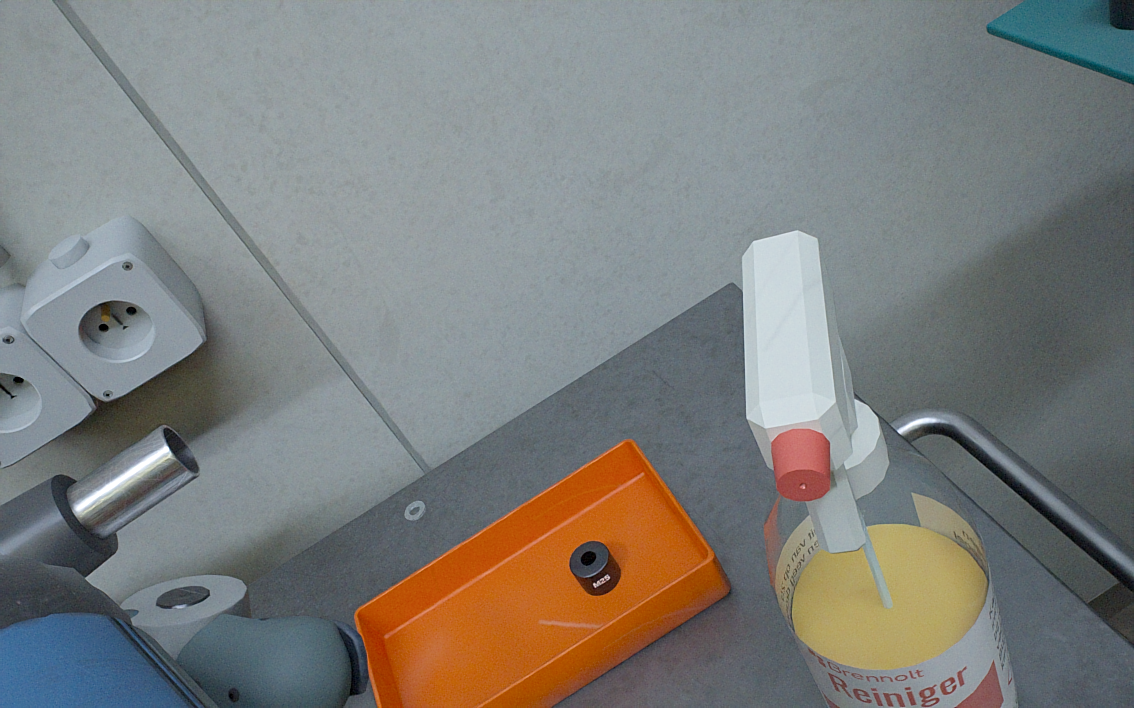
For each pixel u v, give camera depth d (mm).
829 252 790
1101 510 1145
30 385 572
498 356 728
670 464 611
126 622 120
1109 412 1046
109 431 649
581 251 706
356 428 717
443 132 623
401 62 591
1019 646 447
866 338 856
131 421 651
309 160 602
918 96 740
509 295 704
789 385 260
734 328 673
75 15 523
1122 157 851
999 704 390
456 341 709
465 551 592
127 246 546
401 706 560
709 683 498
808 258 296
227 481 702
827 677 379
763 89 689
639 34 635
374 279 660
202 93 560
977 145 786
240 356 655
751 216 743
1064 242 882
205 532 718
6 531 507
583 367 762
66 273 549
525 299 711
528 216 676
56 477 530
